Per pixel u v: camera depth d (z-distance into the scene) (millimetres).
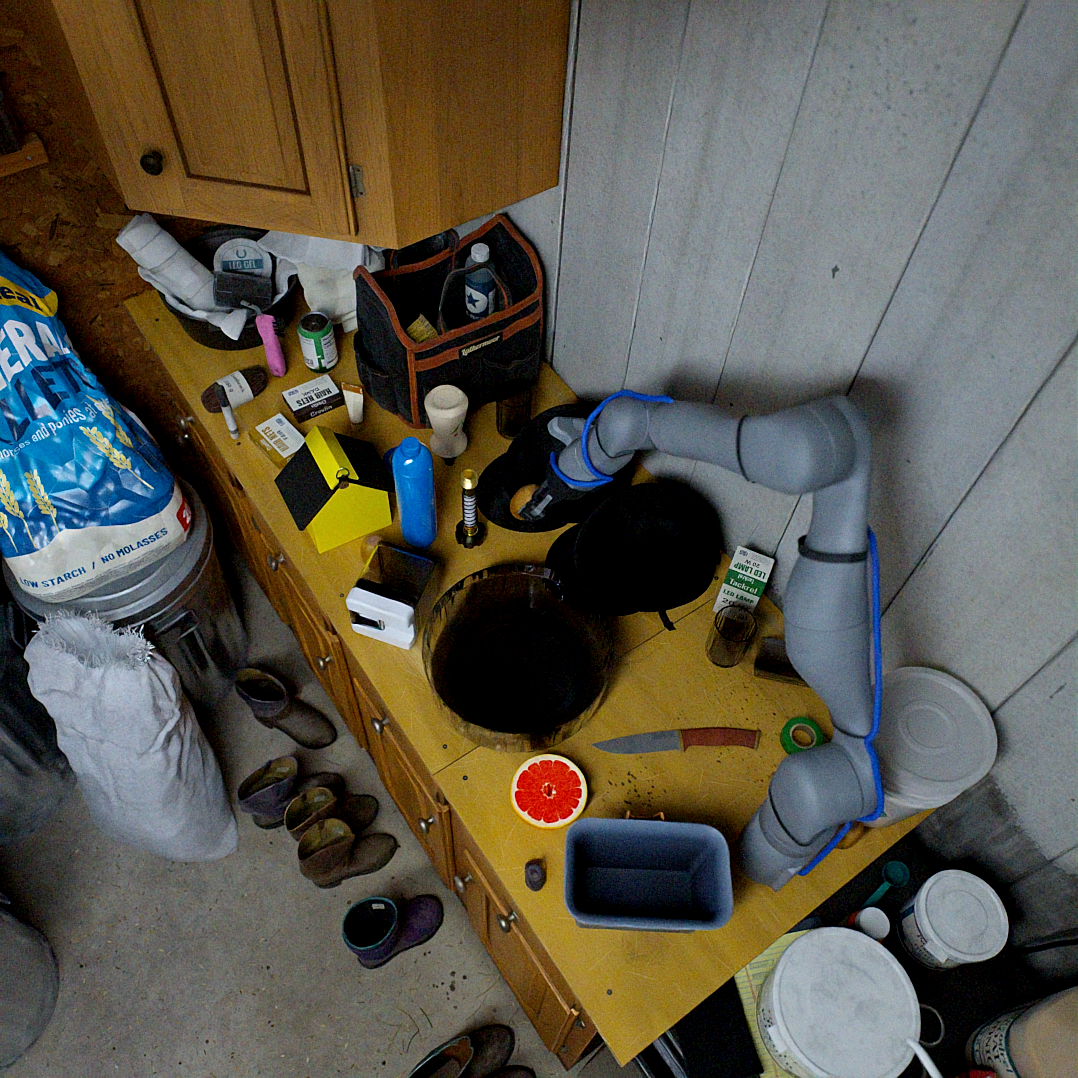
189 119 1312
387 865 2208
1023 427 1026
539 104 1417
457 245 1768
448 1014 2039
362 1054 1991
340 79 1243
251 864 2197
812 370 1263
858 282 1125
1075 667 1121
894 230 1047
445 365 1691
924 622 1311
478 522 1651
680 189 1316
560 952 1286
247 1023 2015
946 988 1363
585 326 1710
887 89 972
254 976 2066
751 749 1459
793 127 1103
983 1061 1256
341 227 1418
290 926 2125
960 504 1163
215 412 1766
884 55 957
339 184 1355
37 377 1734
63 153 1675
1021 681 1207
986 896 1325
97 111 1351
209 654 2234
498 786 1411
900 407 1161
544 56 1359
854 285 1132
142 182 1441
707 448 1082
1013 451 1051
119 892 2152
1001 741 1292
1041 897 1376
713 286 1354
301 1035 2006
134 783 1934
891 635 1386
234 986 2053
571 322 1746
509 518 1660
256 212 1424
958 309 1024
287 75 1243
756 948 1299
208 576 2087
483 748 1444
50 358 1744
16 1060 1949
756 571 1503
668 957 1288
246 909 2142
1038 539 1079
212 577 2113
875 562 1020
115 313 1965
